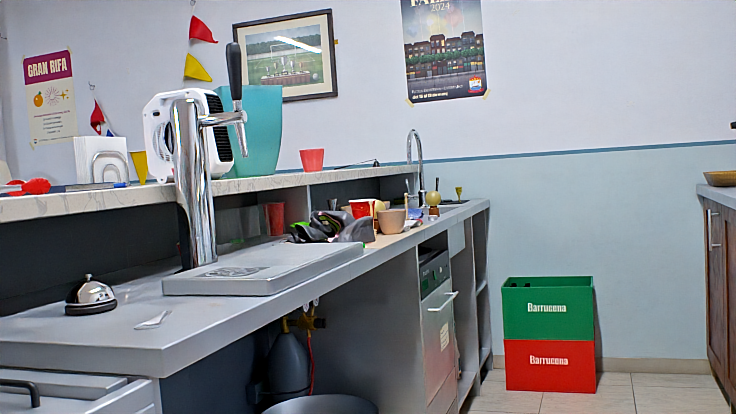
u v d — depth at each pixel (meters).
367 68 3.529
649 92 3.075
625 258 3.179
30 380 0.846
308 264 1.258
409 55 3.445
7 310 1.139
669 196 3.087
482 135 3.357
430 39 3.400
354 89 3.564
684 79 3.019
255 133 2.023
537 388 3.052
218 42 3.816
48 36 4.233
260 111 2.022
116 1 4.030
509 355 3.082
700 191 2.894
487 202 3.294
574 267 3.263
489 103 3.331
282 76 3.687
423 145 3.465
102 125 4.147
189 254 1.397
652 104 3.076
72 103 4.211
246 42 3.743
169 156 1.803
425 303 2.155
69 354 0.872
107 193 1.255
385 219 1.936
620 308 3.207
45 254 1.365
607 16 3.106
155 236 1.716
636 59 3.081
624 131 3.129
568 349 2.989
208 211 1.408
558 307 2.987
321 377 2.224
